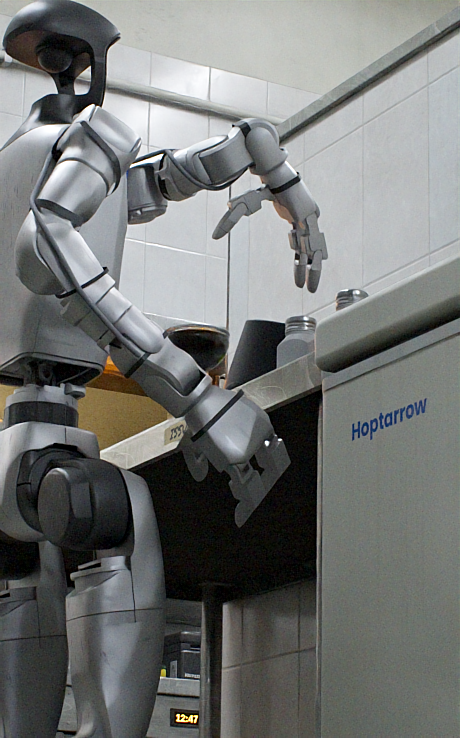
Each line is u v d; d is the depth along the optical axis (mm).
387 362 2163
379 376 2174
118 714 2248
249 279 3940
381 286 3520
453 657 1980
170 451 2712
